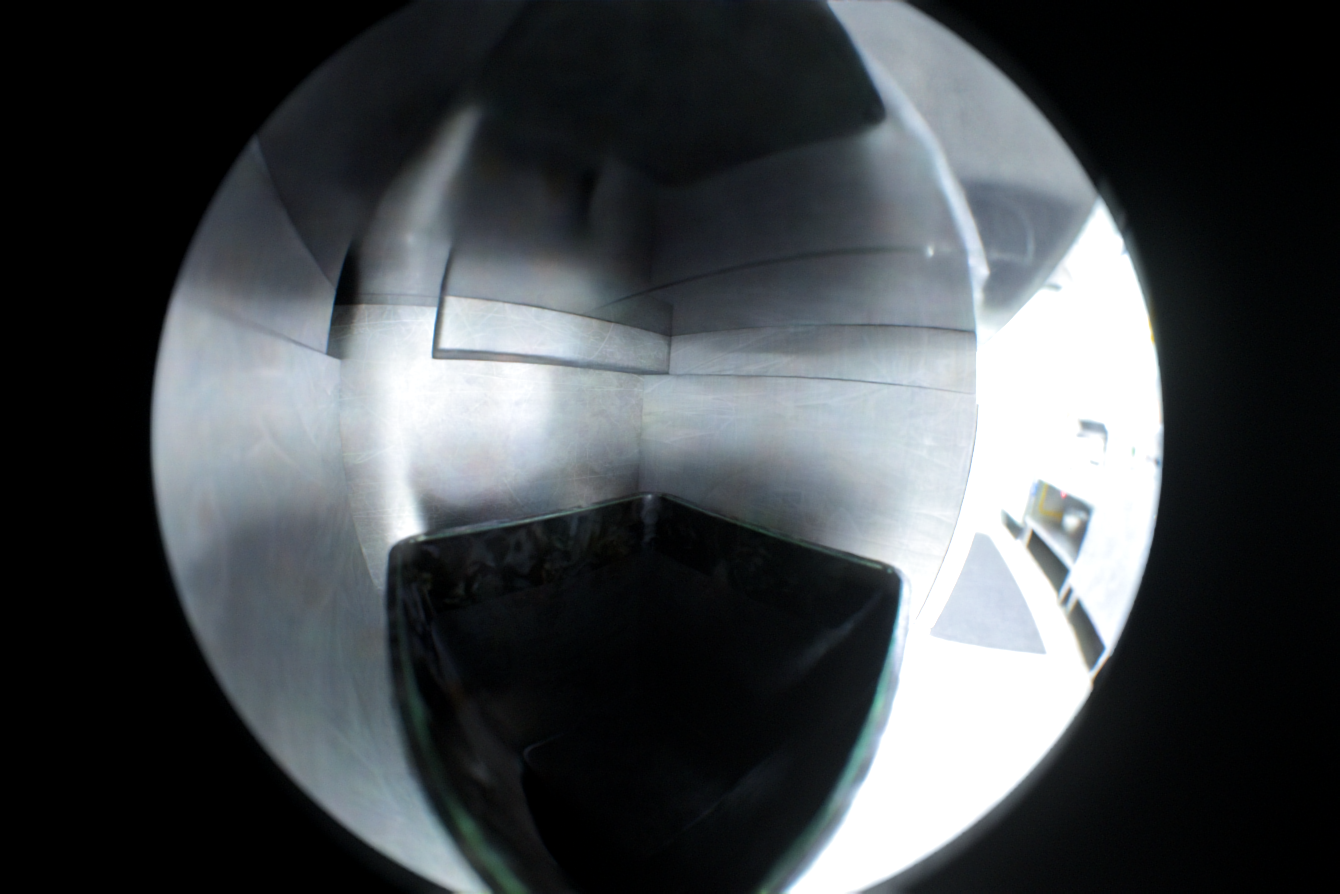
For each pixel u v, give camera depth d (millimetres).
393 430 268
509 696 261
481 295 266
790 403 355
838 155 64
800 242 146
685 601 382
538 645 299
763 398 383
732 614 325
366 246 107
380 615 221
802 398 342
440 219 112
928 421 228
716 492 447
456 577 232
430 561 213
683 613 384
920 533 232
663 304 319
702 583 362
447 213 109
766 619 290
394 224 99
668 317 375
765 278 214
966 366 187
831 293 214
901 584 172
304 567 84
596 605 365
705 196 117
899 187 66
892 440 262
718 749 298
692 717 359
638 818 152
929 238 89
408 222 103
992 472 1342
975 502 184
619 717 374
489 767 83
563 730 320
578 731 327
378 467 256
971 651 379
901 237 102
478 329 284
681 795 201
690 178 103
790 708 243
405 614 123
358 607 161
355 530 227
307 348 113
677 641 391
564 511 326
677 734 338
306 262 74
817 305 252
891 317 227
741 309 309
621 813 160
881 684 86
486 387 354
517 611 281
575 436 466
